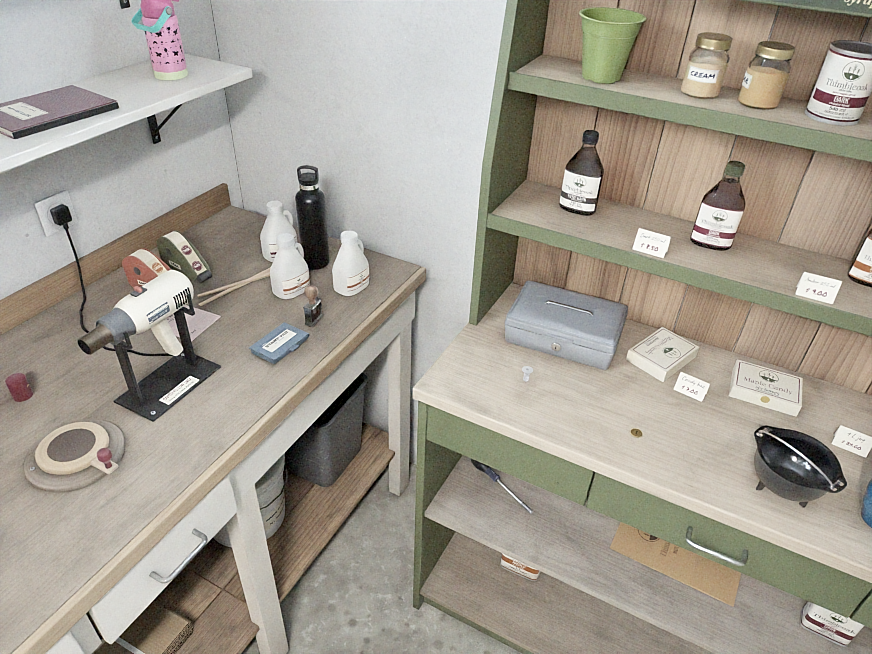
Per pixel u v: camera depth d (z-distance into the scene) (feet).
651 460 4.086
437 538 6.118
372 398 7.508
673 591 4.966
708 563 5.151
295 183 6.282
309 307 4.914
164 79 4.840
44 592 3.256
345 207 6.142
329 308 5.223
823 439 4.284
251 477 4.460
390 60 5.103
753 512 3.801
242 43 5.692
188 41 5.542
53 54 4.569
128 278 5.297
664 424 4.339
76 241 5.196
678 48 4.060
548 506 5.544
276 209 5.493
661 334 4.949
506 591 6.176
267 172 6.380
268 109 5.950
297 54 5.483
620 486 4.177
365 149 5.674
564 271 5.316
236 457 4.059
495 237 4.836
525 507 5.490
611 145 4.583
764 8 3.743
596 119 4.551
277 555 5.964
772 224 4.354
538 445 4.237
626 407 4.453
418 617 6.302
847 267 4.171
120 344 3.922
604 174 4.719
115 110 4.331
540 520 5.429
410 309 5.961
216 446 4.045
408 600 6.435
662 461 4.083
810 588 3.883
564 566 5.100
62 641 3.266
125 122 4.307
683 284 4.884
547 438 4.201
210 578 5.763
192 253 5.424
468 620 6.204
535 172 4.969
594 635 5.871
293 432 4.775
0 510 3.623
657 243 4.173
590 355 4.703
